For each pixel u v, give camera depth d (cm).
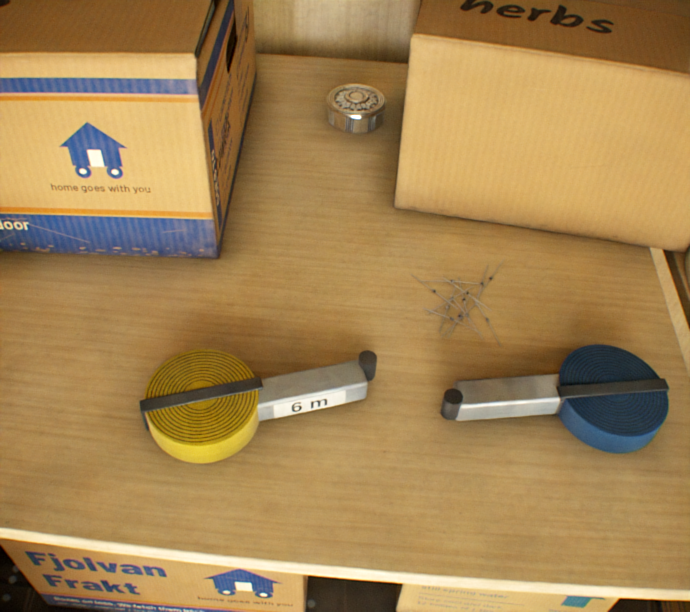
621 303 67.9
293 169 80.4
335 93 86.6
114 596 135.4
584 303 67.7
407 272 69.8
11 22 57.5
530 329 65.3
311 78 94.1
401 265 70.4
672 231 71.2
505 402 56.8
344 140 84.5
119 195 64.2
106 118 58.2
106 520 51.3
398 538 51.2
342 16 100.7
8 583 144.9
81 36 55.6
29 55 53.9
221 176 68.3
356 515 52.3
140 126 58.7
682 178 66.5
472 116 66.4
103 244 68.8
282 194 77.3
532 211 73.0
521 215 73.6
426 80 64.5
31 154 60.9
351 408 58.8
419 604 140.2
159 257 70.1
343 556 50.1
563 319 66.2
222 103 66.9
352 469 54.9
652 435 55.8
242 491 53.3
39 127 58.8
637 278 70.3
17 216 66.3
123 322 64.2
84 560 122.3
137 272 68.6
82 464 54.3
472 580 49.3
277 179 79.0
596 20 65.0
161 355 61.8
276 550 50.3
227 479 54.0
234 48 73.9
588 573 49.6
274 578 123.4
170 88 56.0
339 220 74.7
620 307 67.5
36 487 52.8
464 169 70.9
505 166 69.7
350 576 50.4
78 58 54.1
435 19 63.5
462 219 75.4
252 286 67.8
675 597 49.6
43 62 54.4
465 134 67.9
